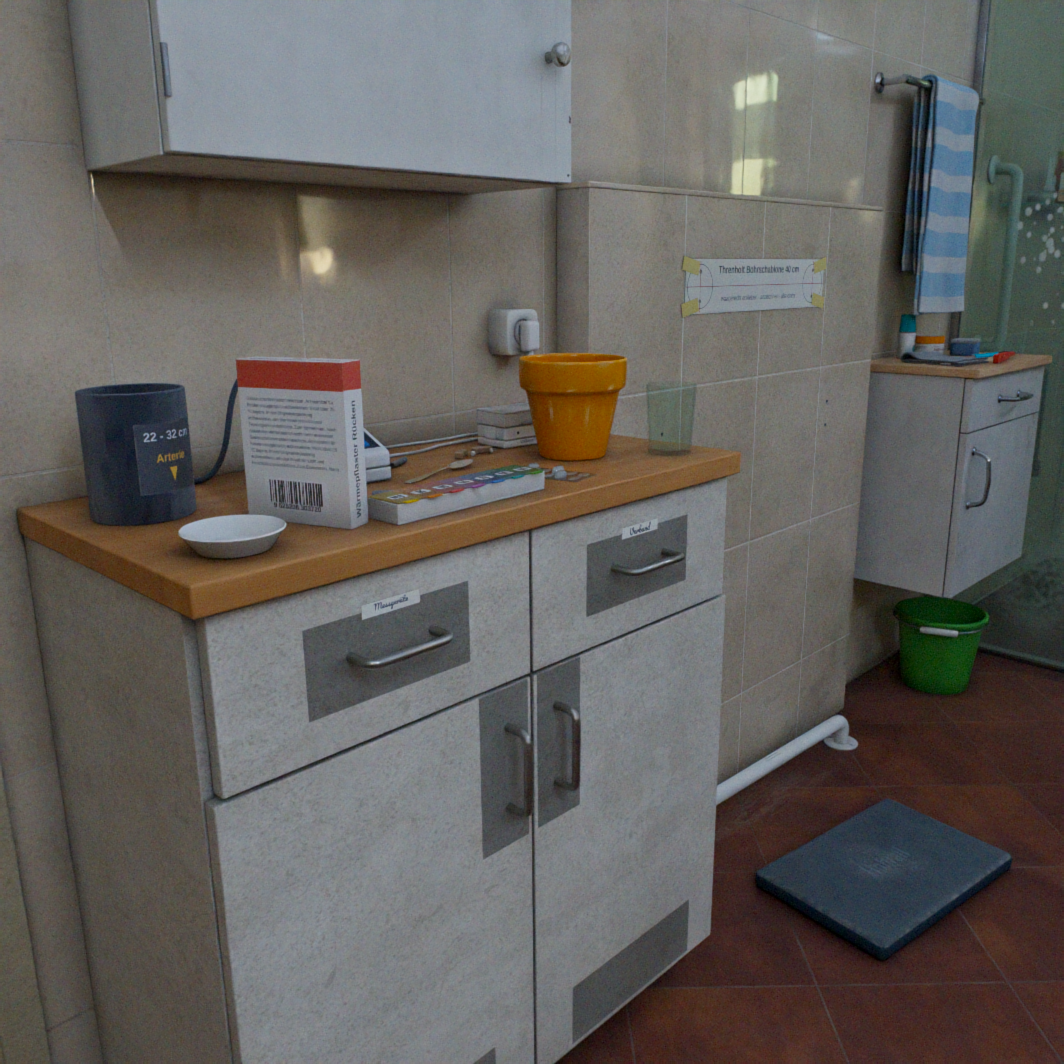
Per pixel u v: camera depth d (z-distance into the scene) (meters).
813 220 1.975
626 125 1.631
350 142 1.038
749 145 1.892
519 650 1.083
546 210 1.533
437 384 1.436
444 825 1.046
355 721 0.933
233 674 0.828
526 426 1.371
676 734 1.346
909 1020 1.448
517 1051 1.211
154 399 0.944
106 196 1.057
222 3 0.913
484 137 1.167
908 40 2.273
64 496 1.081
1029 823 1.959
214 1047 0.941
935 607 2.690
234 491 1.110
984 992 1.502
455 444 1.398
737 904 1.721
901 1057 1.380
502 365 1.523
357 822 0.957
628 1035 1.428
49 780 1.124
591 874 1.258
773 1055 1.387
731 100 1.826
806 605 2.244
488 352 1.498
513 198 1.479
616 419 1.636
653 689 1.286
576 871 1.233
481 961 1.130
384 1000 1.027
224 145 0.939
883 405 2.324
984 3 2.506
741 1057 1.385
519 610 1.072
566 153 1.269
